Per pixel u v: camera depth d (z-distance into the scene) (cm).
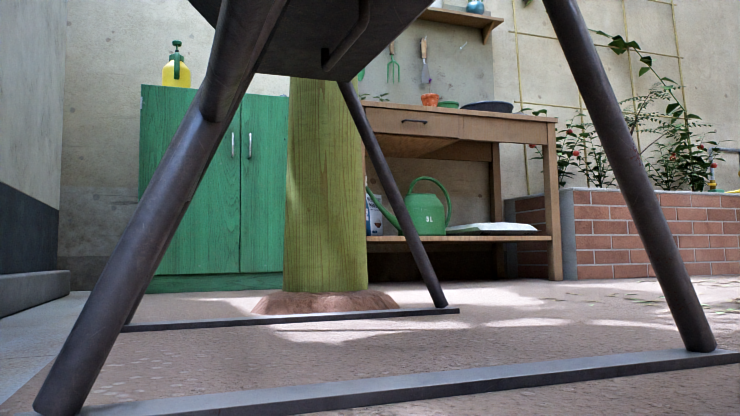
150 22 270.1
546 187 277.4
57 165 207.5
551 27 357.4
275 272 237.0
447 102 285.4
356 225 135.4
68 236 248.4
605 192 282.7
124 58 264.2
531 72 348.2
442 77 320.9
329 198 132.5
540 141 275.8
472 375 52.5
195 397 45.8
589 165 357.2
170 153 44.3
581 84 61.5
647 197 61.3
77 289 247.6
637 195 61.4
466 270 317.9
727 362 61.6
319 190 132.6
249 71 48.1
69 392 40.0
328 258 130.6
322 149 134.0
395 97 308.9
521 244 314.3
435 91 318.3
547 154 277.1
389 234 303.3
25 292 146.4
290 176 137.6
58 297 193.3
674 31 390.9
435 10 308.2
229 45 29.7
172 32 273.3
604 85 60.6
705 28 408.3
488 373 53.3
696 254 300.7
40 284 164.0
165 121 225.6
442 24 324.4
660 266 62.4
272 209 237.4
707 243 304.3
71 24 257.5
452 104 286.2
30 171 166.4
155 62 269.0
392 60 304.4
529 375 52.4
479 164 328.0
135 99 264.1
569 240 277.3
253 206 234.7
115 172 257.8
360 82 302.3
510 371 54.0
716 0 415.5
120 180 258.3
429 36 320.5
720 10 416.0
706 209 307.0
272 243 235.9
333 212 132.1
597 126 62.1
